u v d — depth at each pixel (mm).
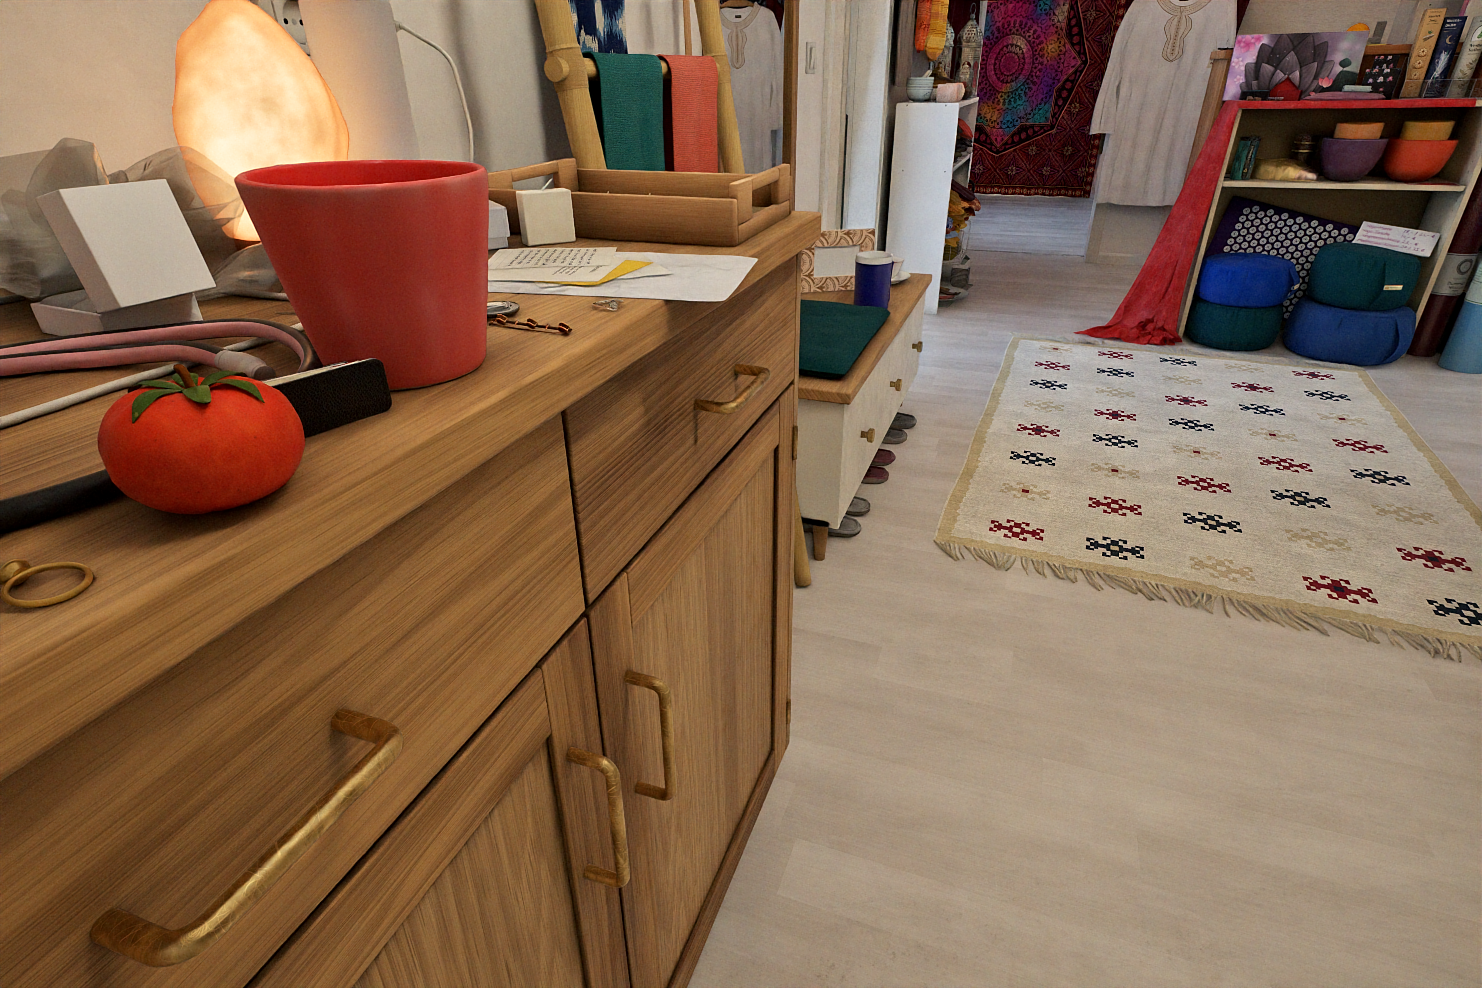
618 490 554
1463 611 1663
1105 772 1291
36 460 319
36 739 217
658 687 603
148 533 268
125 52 660
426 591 381
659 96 1147
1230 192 3282
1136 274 4403
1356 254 2914
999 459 2319
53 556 255
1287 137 3144
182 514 279
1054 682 1480
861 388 1771
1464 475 2217
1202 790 1260
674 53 1547
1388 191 3112
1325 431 2478
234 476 262
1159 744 1344
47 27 610
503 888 503
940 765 1305
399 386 384
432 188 346
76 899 252
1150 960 1023
